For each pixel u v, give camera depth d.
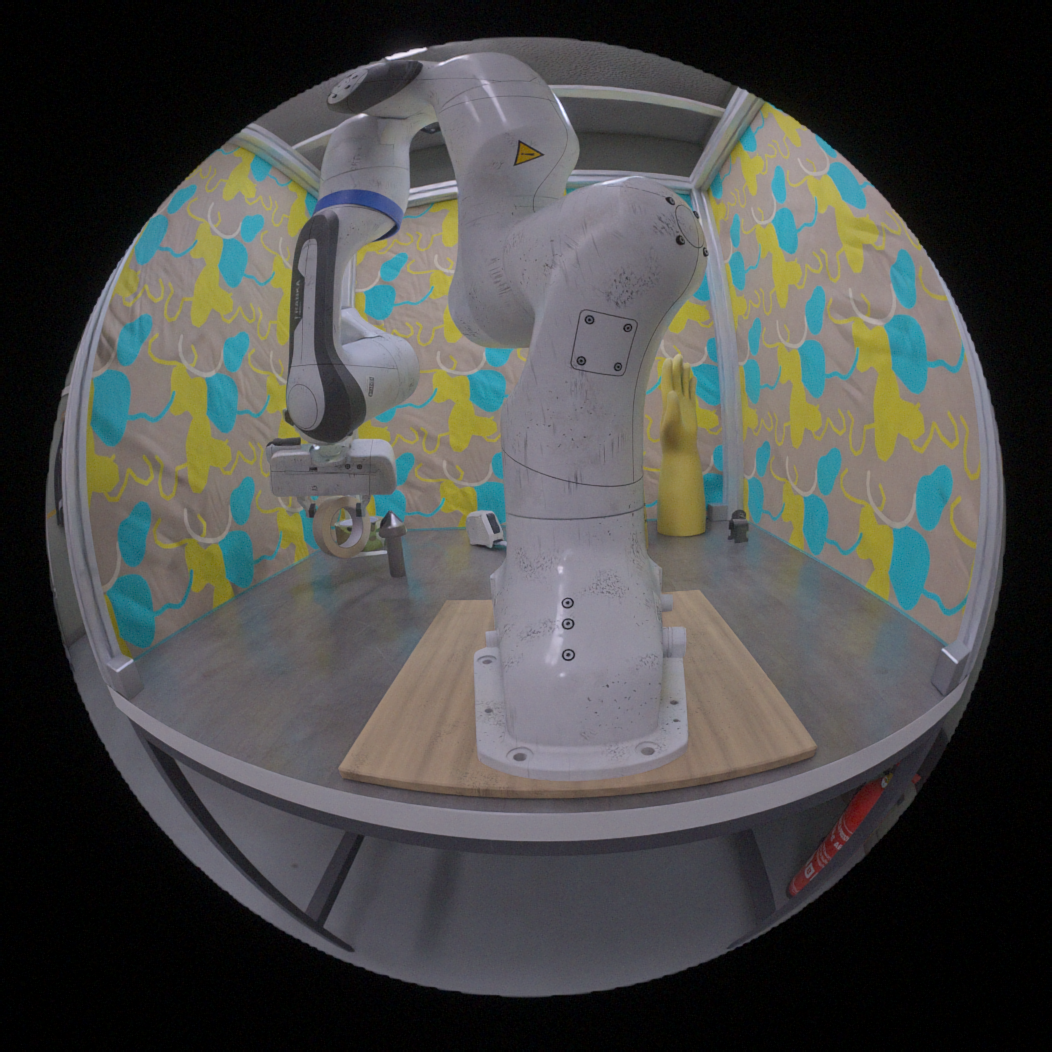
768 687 0.292
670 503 0.831
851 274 0.379
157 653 0.369
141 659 0.343
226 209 0.428
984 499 0.178
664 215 0.204
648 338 0.268
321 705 0.325
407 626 0.496
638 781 0.221
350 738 0.284
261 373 0.655
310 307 0.359
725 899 0.601
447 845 0.240
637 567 0.305
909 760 0.228
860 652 0.318
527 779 0.233
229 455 0.582
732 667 0.333
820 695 0.276
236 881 0.531
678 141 1.426
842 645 0.341
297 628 0.485
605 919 0.637
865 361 0.411
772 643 0.380
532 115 0.218
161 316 0.370
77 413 0.216
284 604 0.565
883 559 0.415
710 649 0.371
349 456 0.579
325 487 0.603
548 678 0.250
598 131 1.452
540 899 0.731
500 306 0.313
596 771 0.227
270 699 0.324
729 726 0.257
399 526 0.664
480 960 0.502
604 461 0.293
